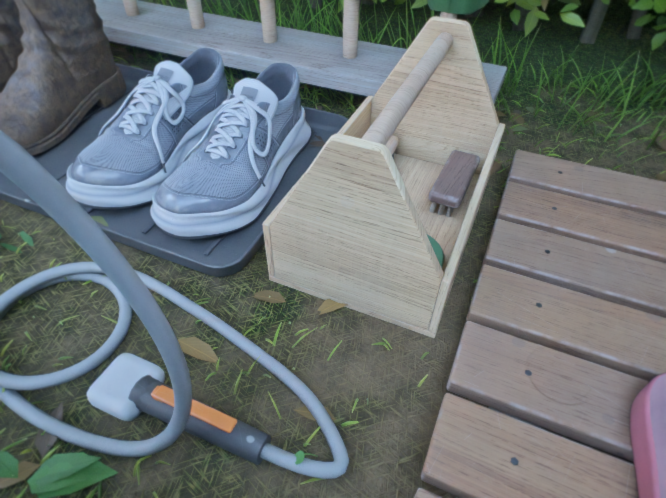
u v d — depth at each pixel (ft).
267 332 1.534
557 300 1.477
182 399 1.015
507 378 1.278
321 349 1.490
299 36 2.696
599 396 1.244
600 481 1.091
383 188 1.202
